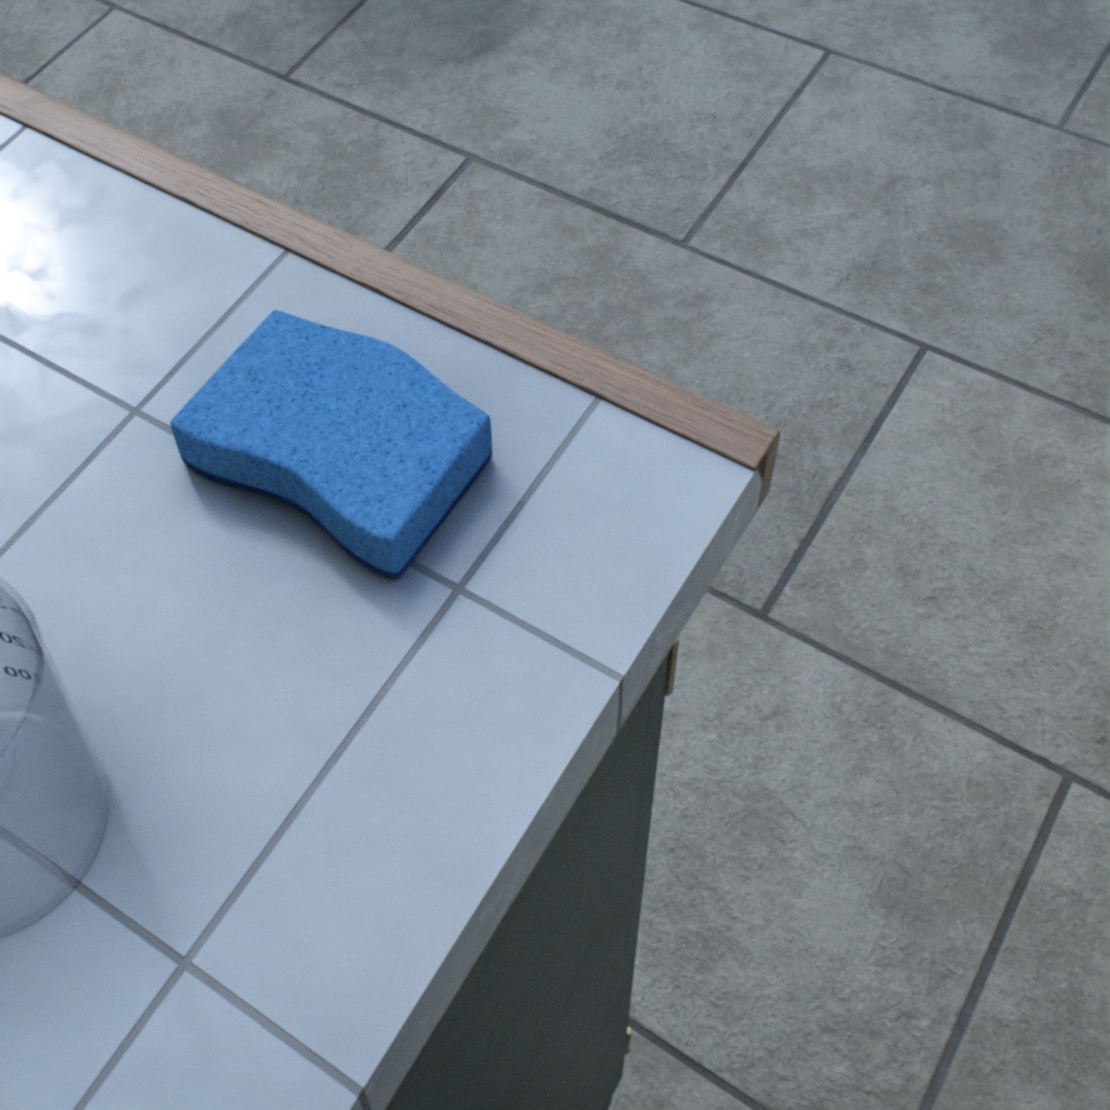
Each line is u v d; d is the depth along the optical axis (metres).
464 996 0.575
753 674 1.470
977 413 1.641
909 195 1.842
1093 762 1.399
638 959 1.314
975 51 1.991
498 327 0.604
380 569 0.535
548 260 1.814
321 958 0.460
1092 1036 1.260
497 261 1.819
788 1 2.076
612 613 0.525
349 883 0.473
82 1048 0.449
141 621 0.534
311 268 0.632
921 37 2.015
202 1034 0.449
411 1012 0.450
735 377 1.690
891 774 1.401
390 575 0.536
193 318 0.619
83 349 0.613
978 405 1.647
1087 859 1.346
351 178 1.919
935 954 1.304
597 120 1.957
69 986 0.460
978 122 1.911
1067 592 1.504
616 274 1.794
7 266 0.643
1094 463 1.594
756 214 1.839
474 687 0.511
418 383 0.557
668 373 1.699
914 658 1.471
